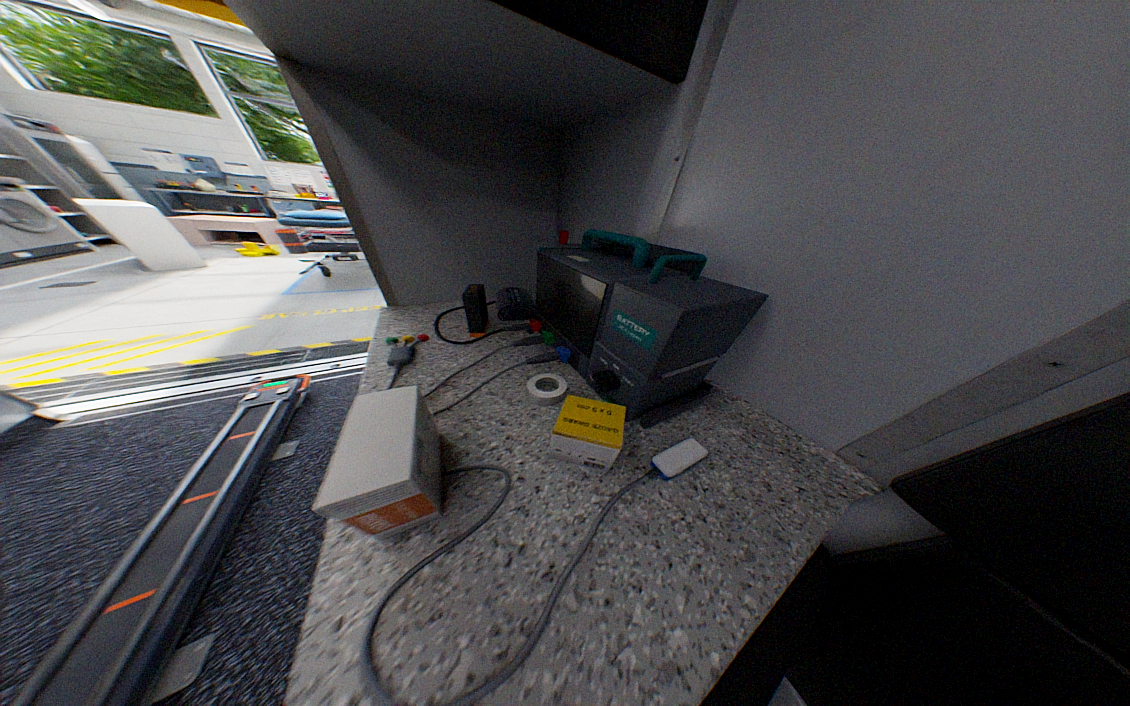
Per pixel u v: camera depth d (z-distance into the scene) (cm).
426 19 22.3
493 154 48.1
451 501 21.5
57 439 90.2
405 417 18.5
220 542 64.0
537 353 43.9
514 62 27.9
